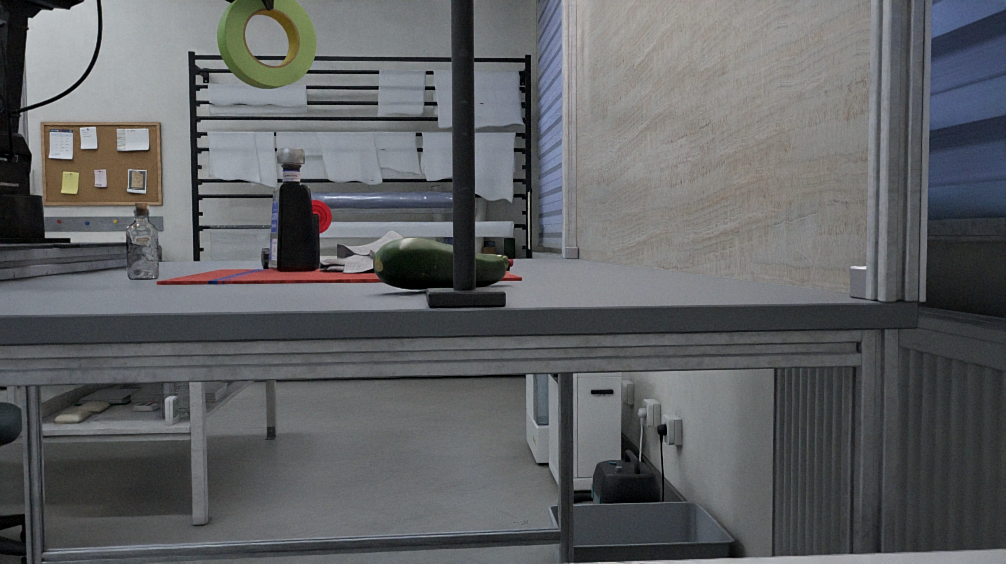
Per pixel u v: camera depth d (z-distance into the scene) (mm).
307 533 2776
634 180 1584
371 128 6161
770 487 2069
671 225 1372
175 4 6018
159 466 3597
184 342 666
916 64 708
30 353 654
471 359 698
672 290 886
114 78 6016
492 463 3617
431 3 6144
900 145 718
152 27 6016
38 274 1280
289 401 5001
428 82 6172
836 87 851
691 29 1268
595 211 1901
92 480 3395
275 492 3223
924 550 1184
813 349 730
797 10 932
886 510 737
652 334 706
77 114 6011
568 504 2133
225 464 3623
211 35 6047
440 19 6155
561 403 2115
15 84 1512
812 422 1540
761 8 1023
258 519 2916
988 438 1044
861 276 754
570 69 2092
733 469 2327
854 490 744
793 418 1615
